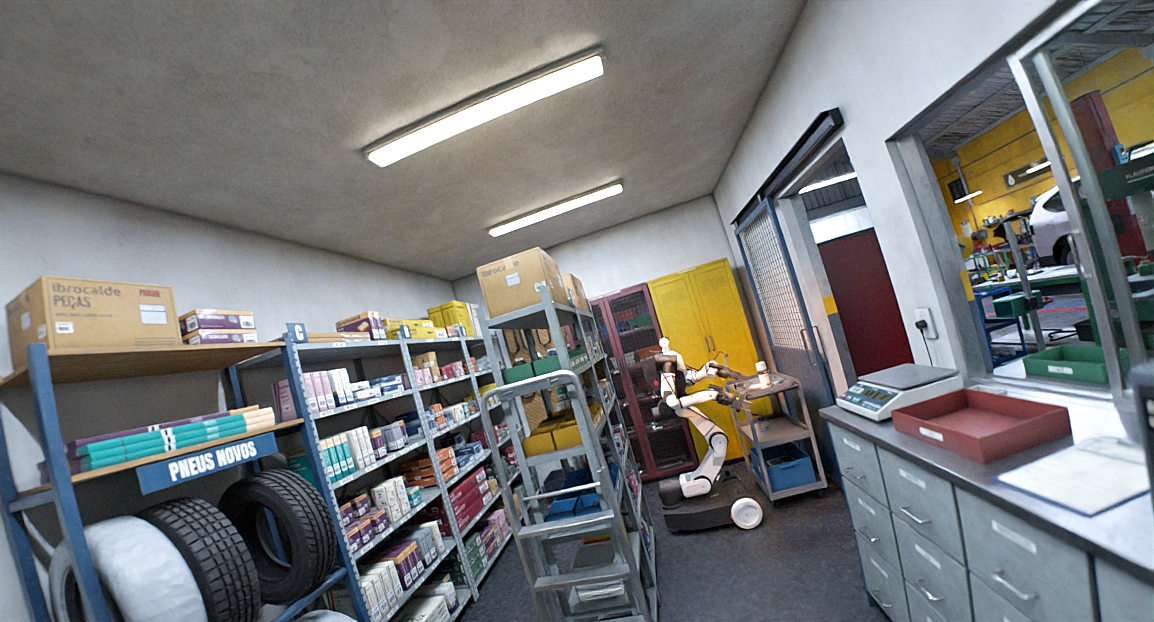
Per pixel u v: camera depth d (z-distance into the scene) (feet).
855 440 4.450
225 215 6.153
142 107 3.594
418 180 7.155
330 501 5.427
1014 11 2.407
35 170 3.648
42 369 2.739
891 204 4.784
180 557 3.221
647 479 12.242
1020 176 32.235
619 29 4.821
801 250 8.183
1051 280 9.953
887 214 4.926
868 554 4.762
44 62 2.672
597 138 7.523
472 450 10.386
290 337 5.756
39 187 3.813
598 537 6.065
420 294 12.541
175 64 3.309
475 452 10.439
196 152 4.562
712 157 10.026
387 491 6.877
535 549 4.878
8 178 3.510
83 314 3.296
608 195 10.245
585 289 14.055
